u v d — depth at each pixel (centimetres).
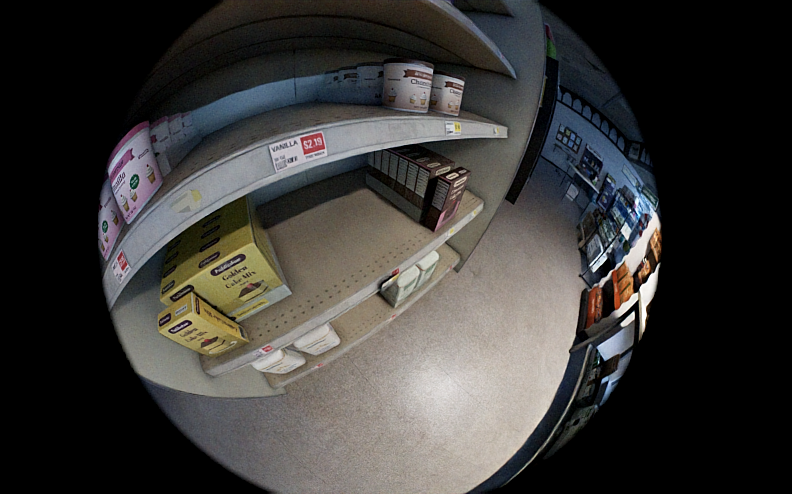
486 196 70.0
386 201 65.7
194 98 19.5
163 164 9.9
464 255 95.5
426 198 53.1
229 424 23.5
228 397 18.9
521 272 106.3
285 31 15.5
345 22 17.4
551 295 89.4
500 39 23.9
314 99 49.9
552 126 373.2
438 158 51.8
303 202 63.4
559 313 77.2
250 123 23.7
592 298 64.3
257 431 28.8
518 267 109.6
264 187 59.3
